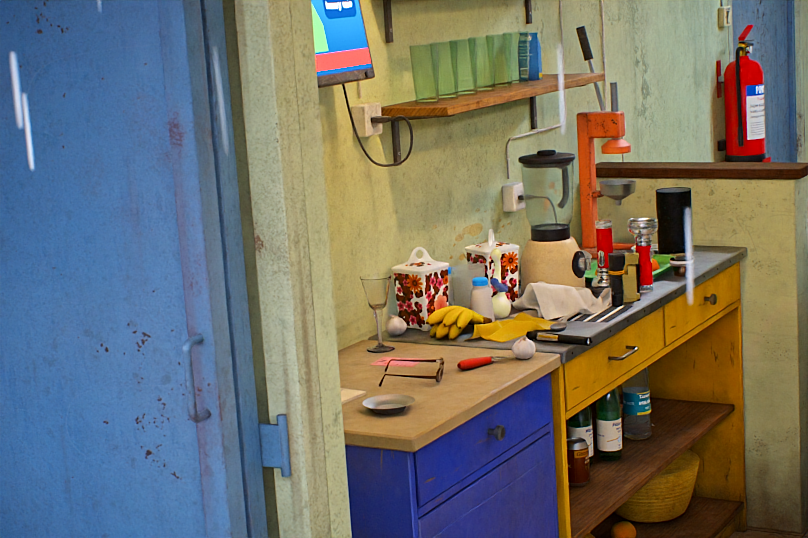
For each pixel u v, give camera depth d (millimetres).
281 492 2096
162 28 1900
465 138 4114
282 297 2031
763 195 4517
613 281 3849
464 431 3089
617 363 3764
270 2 1958
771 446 4655
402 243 3849
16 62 2023
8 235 2084
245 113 2004
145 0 1925
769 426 4646
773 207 4509
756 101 5729
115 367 2055
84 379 2080
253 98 1993
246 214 2100
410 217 3879
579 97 4740
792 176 4453
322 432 2100
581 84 4262
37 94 2020
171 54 1901
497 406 3212
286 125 1999
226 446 1991
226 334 1984
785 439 4628
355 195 3652
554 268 3965
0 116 2051
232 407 2001
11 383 2138
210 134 1940
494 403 3164
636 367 3882
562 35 4596
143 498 2079
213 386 1971
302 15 2024
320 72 3292
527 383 3295
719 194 4584
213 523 2014
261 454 2078
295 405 2055
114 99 1973
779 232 4514
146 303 2014
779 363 4592
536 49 4260
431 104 3704
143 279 2009
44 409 2121
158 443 2051
